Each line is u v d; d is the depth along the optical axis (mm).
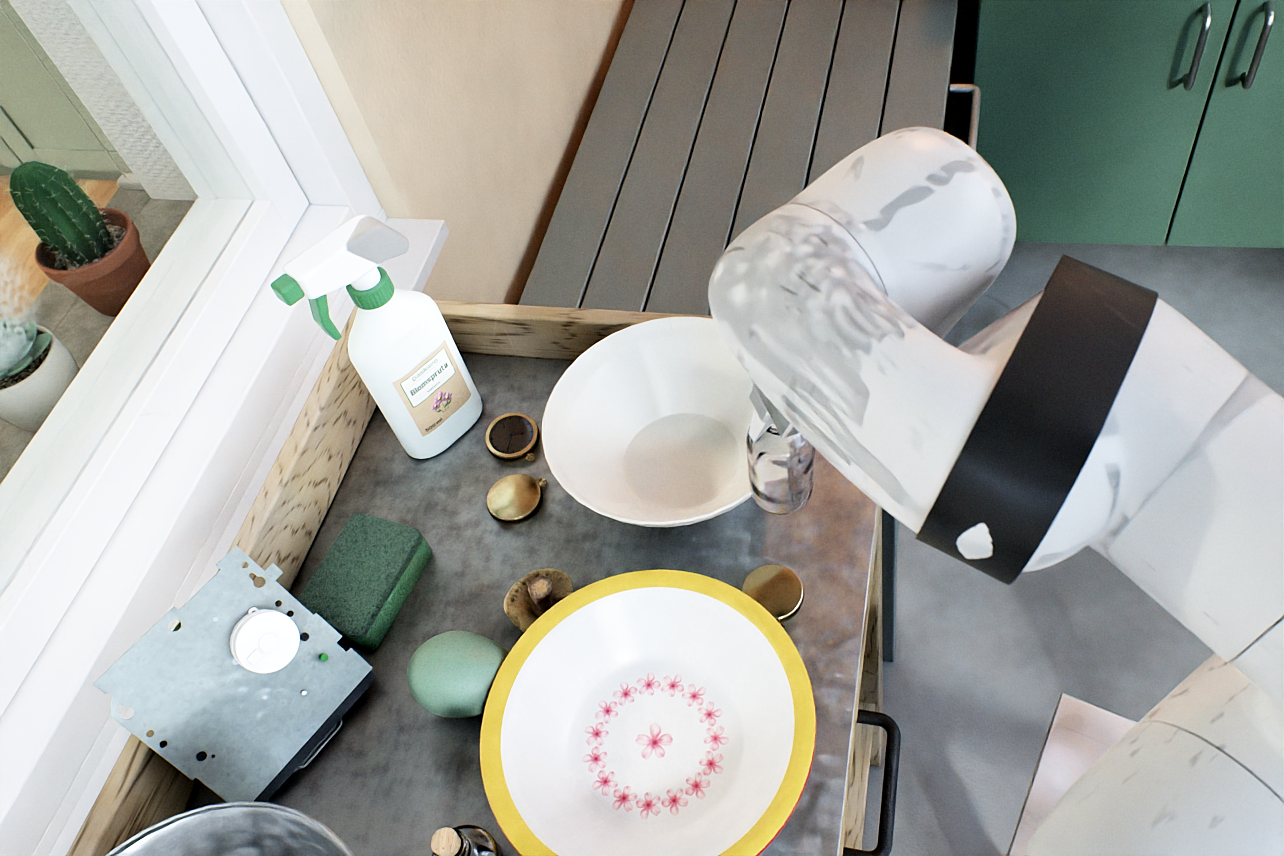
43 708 794
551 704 757
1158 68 1606
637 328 897
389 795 760
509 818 687
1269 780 385
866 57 1560
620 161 1509
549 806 709
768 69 1580
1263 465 350
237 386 957
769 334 405
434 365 872
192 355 942
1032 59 1633
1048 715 1524
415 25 1134
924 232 408
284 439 989
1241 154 1692
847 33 1601
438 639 764
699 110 1549
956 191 413
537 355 980
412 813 750
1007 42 1619
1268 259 1944
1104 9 1551
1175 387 365
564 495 888
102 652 818
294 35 981
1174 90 1629
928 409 366
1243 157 1696
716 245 1380
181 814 637
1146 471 362
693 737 743
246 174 1010
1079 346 371
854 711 747
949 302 423
